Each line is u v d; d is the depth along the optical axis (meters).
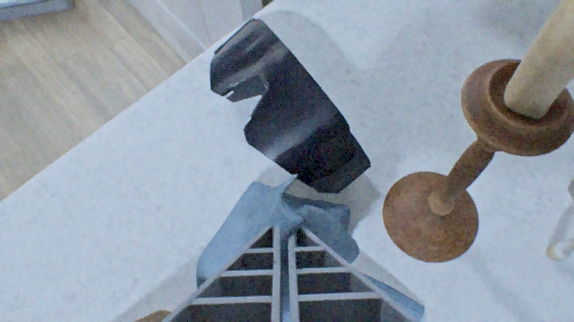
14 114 1.244
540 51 0.136
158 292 0.279
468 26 0.348
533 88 0.146
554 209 0.288
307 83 0.275
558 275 0.272
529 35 0.343
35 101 1.258
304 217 0.135
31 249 0.293
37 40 1.345
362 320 0.103
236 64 0.300
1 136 1.218
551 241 0.280
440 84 0.329
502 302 0.267
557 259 0.267
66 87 1.272
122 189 0.307
